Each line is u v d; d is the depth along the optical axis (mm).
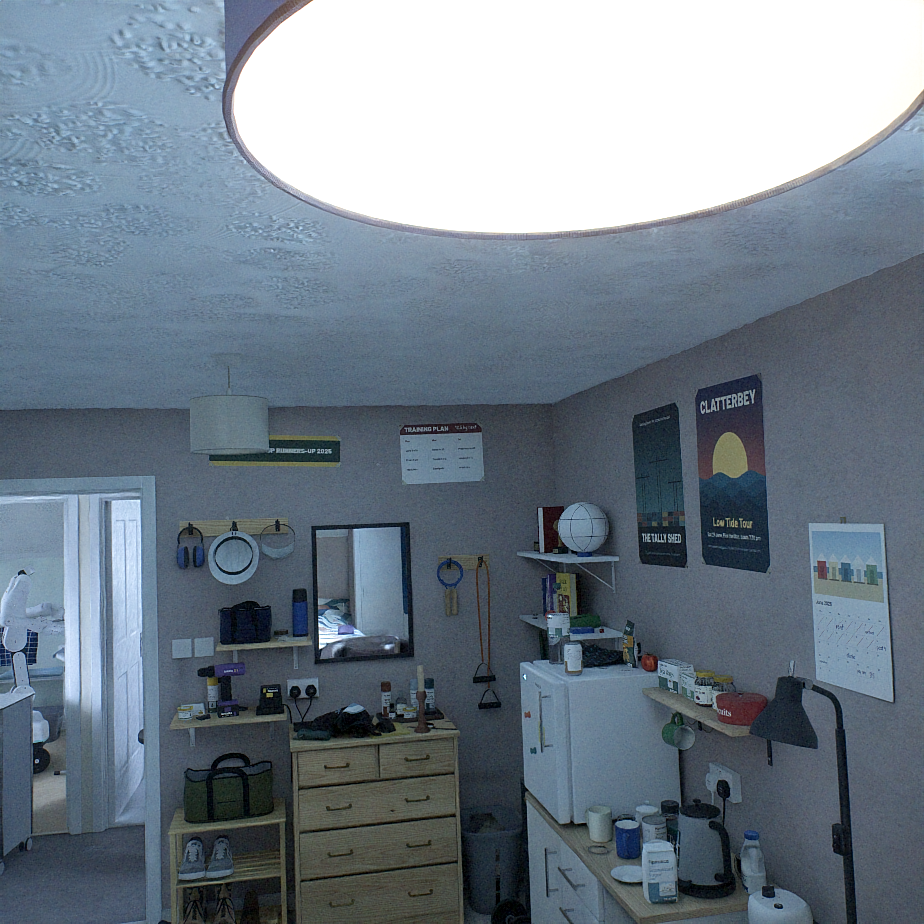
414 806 3838
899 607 2046
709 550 2933
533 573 4473
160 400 3918
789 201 1597
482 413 4474
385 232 1685
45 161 1300
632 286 2176
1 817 4641
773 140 434
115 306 2182
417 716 4177
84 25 950
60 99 1112
